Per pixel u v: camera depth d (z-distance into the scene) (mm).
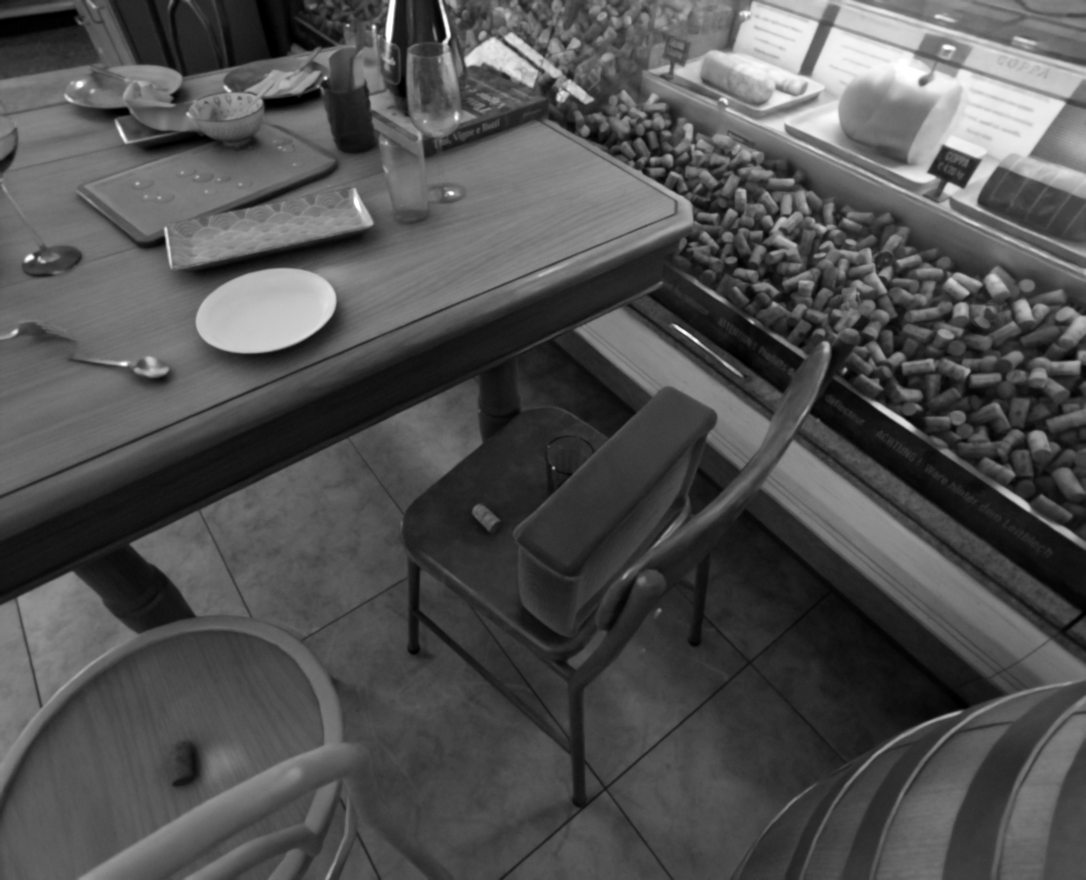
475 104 1161
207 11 2146
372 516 1512
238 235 902
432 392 914
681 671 1285
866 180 1187
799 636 1339
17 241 893
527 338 977
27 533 653
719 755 1182
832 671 1291
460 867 1059
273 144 1080
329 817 708
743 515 1537
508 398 1081
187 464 721
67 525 675
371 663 1281
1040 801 383
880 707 1246
